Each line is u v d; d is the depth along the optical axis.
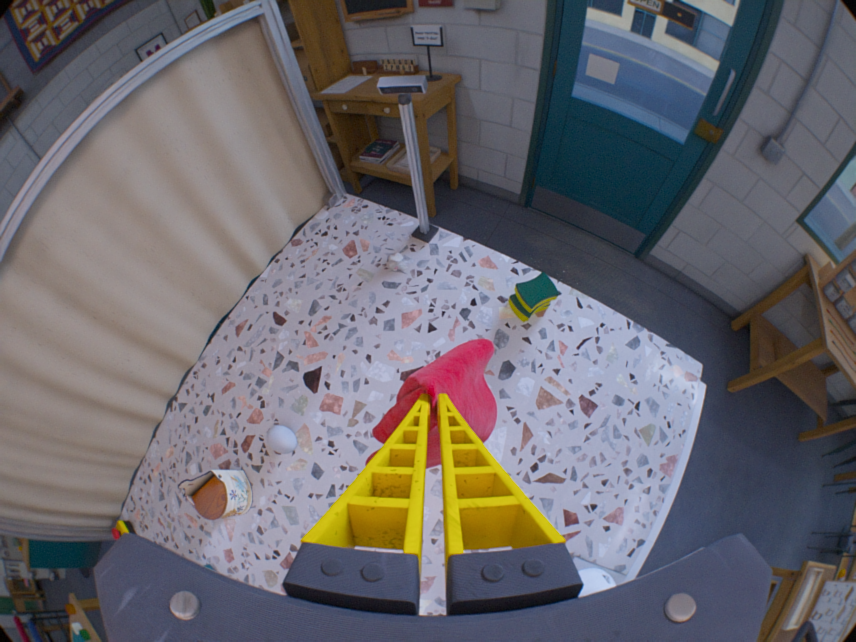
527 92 1.217
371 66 1.410
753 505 0.867
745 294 1.227
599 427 0.566
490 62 1.154
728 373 1.289
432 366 0.206
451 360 0.220
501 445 0.579
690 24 0.424
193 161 0.479
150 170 0.398
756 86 0.409
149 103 0.304
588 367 0.627
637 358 0.619
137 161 0.358
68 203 0.247
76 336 0.350
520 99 1.279
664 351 0.615
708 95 0.633
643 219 1.445
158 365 0.617
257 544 0.507
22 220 0.150
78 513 0.336
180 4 1.013
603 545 0.449
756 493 0.895
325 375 0.681
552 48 0.924
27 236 0.173
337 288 0.783
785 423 1.014
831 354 0.454
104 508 0.446
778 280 0.949
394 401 0.641
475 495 0.082
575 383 0.615
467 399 0.210
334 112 1.535
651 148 1.064
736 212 0.946
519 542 0.062
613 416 0.571
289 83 0.535
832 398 0.833
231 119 0.505
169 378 0.664
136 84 0.235
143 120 0.316
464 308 0.721
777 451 0.956
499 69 1.170
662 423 0.543
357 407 0.642
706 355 1.369
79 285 0.330
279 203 0.793
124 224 0.397
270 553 0.498
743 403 1.182
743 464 1.017
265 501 0.556
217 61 0.376
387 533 0.066
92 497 0.404
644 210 1.403
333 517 0.059
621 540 0.445
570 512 0.497
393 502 0.067
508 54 1.066
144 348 0.557
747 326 1.365
